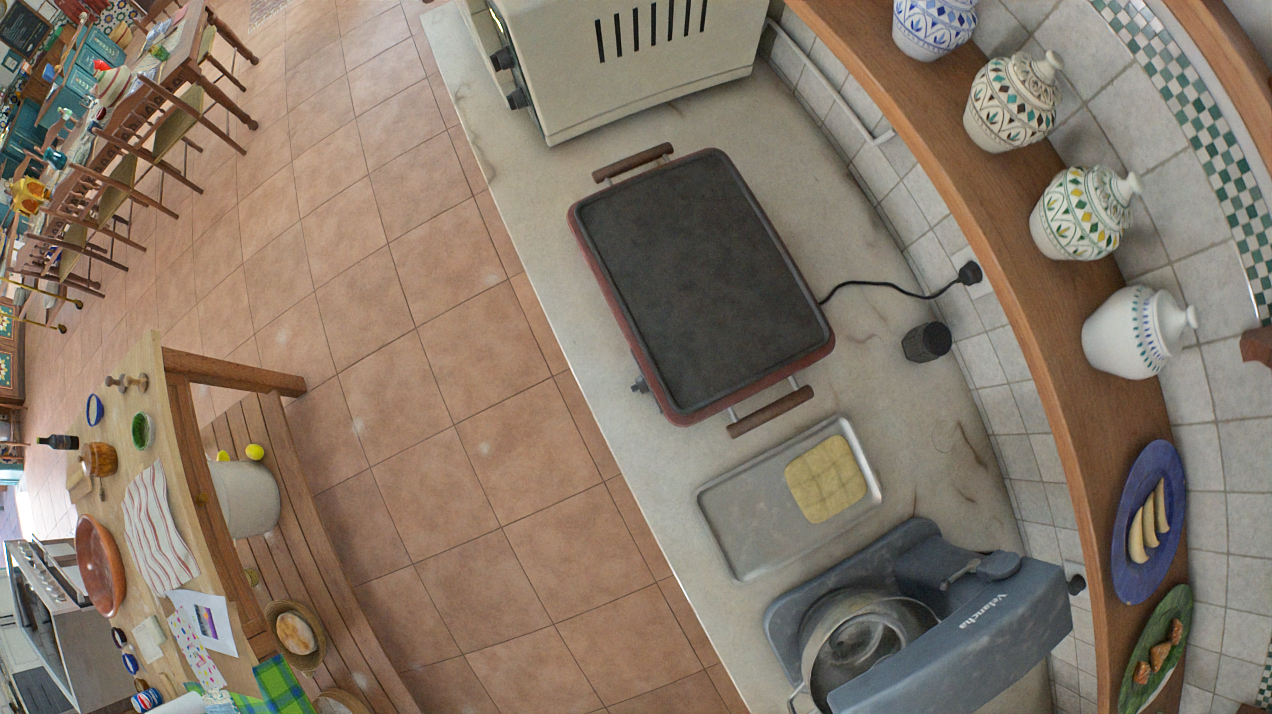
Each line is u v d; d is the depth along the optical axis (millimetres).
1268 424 178
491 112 883
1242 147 138
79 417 863
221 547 935
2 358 1495
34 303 1894
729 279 733
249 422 1495
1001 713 685
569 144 866
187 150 1941
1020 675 390
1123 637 307
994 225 374
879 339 805
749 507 771
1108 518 331
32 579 790
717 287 732
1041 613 400
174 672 753
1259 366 186
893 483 771
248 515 1256
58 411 1739
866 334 807
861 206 840
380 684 1364
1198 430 292
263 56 2014
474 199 1797
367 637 1384
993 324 657
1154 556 312
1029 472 677
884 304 813
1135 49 206
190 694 718
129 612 775
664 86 798
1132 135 270
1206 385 271
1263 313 170
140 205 1910
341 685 1353
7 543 790
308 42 2000
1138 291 275
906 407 788
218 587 819
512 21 511
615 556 1611
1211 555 267
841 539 761
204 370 1122
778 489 774
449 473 1659
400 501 1647
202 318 1773
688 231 745
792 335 720
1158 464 322
